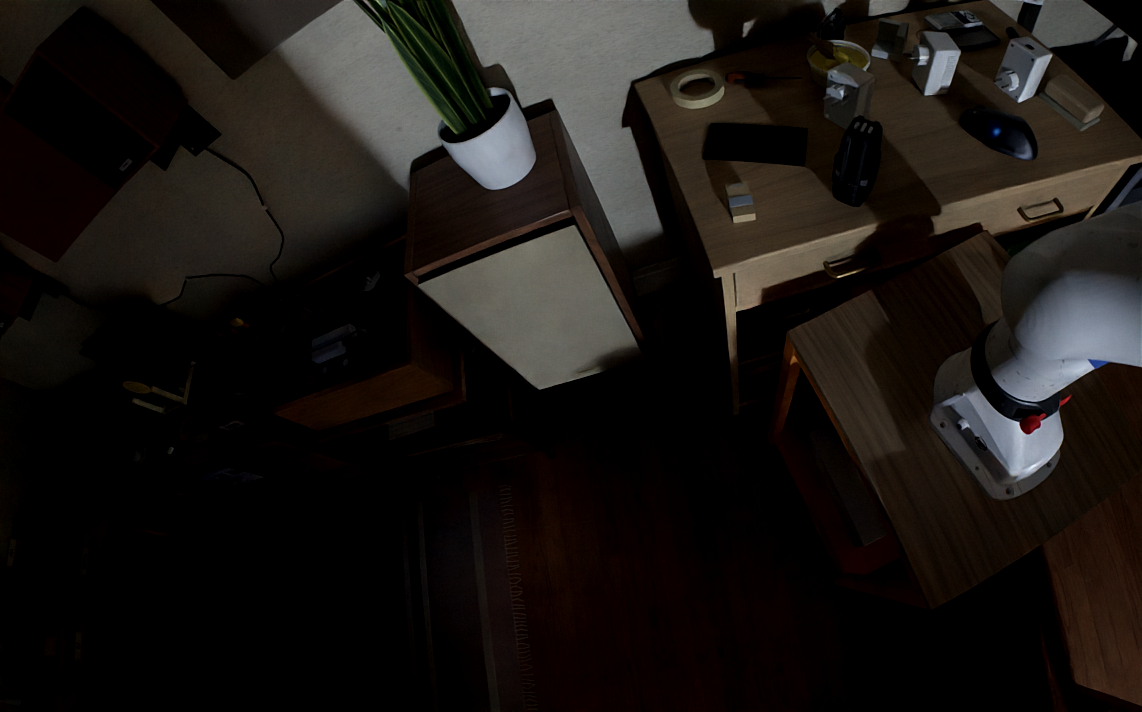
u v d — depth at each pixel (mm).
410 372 932
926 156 600
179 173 876
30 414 1486
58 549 1340
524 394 1544
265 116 819
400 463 1441
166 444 1261
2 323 873
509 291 906
